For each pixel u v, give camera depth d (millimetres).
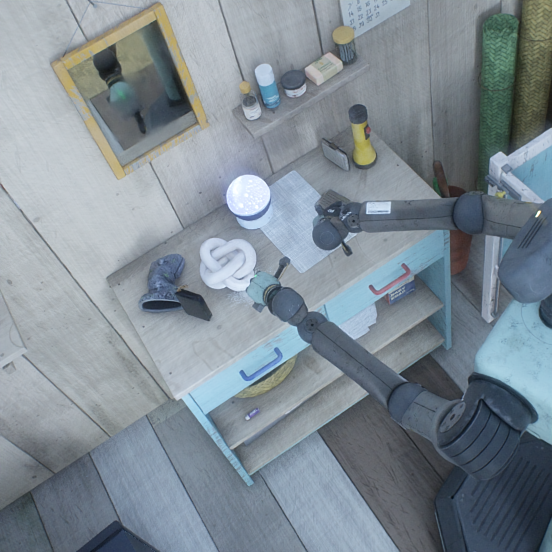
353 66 2030
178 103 1892
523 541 2136
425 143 2633
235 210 2127
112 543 2124
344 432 2687
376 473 2584
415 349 2717
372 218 1753
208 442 2771
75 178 1914
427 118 2540
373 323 2503
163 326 2078
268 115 1994
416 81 2378
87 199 1982
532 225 1156
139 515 2673
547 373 1210
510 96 2464
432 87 2438
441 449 1249
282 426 2659
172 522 2635
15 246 1957
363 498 2560
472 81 2532
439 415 1325
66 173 1888
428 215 1718
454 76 2461
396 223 1744
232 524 2589
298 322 1693
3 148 1743
